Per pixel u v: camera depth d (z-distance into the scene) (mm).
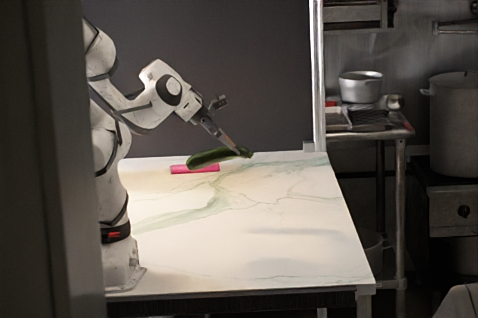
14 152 609
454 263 4731
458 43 4966
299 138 3965
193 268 2880
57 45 634
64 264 632
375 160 5111
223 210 3341
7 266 627
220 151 3191
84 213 714
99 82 2969
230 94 3917
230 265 2889
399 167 4369
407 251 5234
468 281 4646
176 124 3942
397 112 4554
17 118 604
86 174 733
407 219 5041
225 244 3047
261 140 3964
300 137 3964
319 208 3318
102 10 3828
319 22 3814
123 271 2755
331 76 4998
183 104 3102
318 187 3527
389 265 4652
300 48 3877
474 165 4555
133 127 3057
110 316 2704
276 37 3865
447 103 4539
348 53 4970
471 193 4444
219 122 3944
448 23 4812
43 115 608
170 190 3568
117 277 2750
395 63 4986
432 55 4979
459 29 4949
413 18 4932
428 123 5064
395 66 4990
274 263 2888
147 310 2702
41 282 629
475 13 4923
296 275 2799
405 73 4999
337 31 4500
